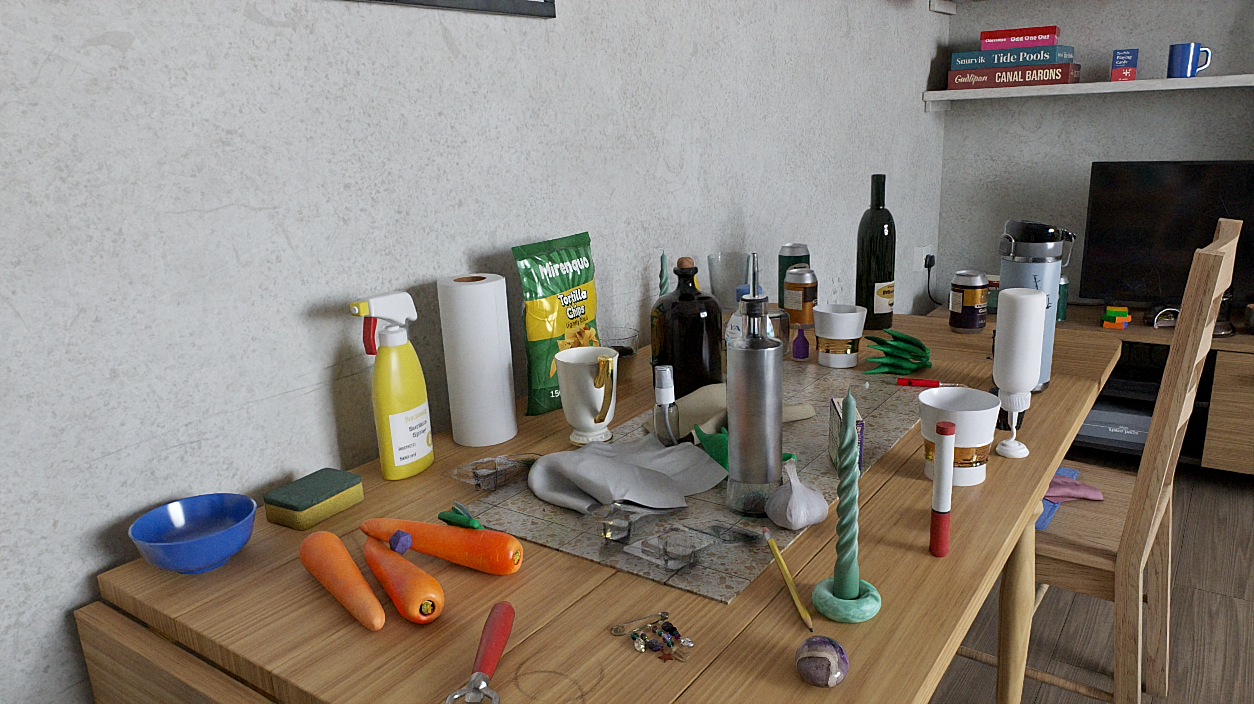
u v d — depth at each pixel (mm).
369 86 1119
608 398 1121
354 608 774
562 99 1428
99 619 862
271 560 906
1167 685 1754
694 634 744
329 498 995
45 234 838
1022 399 1054
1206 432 2523
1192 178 2570
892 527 915
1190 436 2740
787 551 875
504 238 1356
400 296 1071
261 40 992
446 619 783
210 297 980
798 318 1736
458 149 1256
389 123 1151
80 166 855
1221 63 2645
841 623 749
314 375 1103
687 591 809
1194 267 1218
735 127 1907
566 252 1316
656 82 1641
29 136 817
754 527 922
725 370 1456
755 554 866
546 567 866
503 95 1317
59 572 884
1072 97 2893
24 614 863
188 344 965
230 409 1016
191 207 950
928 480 1024
